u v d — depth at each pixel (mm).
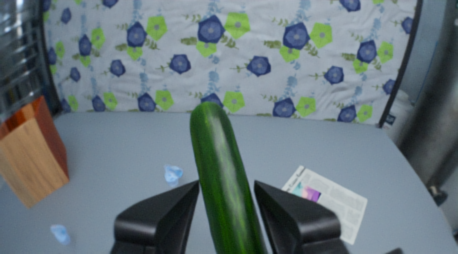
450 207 1011
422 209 410
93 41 463
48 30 358
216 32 523
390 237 349
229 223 115
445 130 700
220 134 131
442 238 323
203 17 489
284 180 479
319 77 632
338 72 621
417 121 884
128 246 54
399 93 1223
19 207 205
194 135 137
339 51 573
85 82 553
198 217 368
